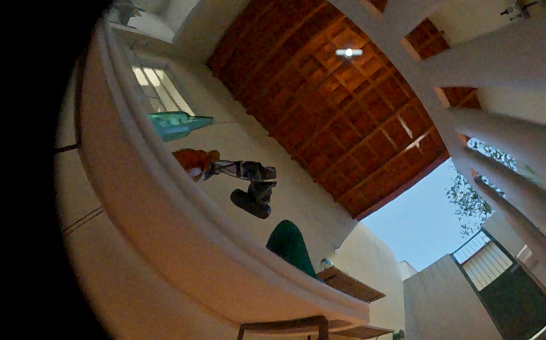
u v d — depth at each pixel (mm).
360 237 2514
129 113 102
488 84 51
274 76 1933
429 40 1475
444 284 1854
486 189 131
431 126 2025
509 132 54
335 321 258
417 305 1900
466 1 702
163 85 972
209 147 1125
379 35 130
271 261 191
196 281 245
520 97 948
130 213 184
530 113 906
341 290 1096
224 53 1843
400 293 2045
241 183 1223
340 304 222
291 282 192
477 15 742
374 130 2143
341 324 243
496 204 113
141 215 178
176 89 1149
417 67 120
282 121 2211
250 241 187
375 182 2582
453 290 1646
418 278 2335
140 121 117
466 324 1050
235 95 2077
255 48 1868
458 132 136
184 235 178
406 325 1398
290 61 1830
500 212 108
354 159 2450
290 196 1736
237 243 173
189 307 347
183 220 133
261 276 164
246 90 2177
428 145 2284
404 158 2354
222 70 2024
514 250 1211
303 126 2369
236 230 181
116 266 176
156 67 927
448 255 2217
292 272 204
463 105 1893
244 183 1255
